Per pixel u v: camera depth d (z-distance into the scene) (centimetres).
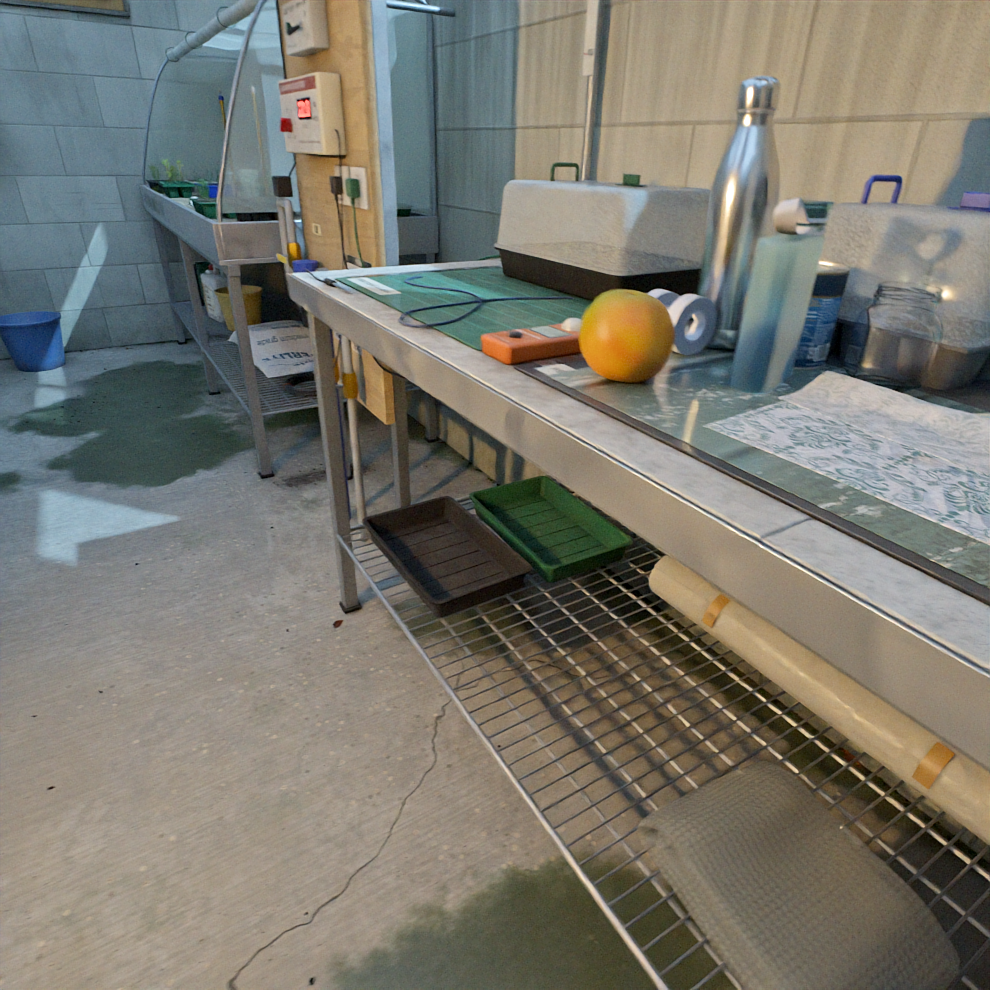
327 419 140.3
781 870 84.5
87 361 347.8
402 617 164.4
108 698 138.3
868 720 96.7
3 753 125.4
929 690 35.0
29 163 320.7
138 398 299.7
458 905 102.1
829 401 65.6
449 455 251.8
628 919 100.8
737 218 75.2
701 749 130.0
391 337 89.2
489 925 99.6
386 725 133.6
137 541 192.7
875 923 101.1
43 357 328.1
